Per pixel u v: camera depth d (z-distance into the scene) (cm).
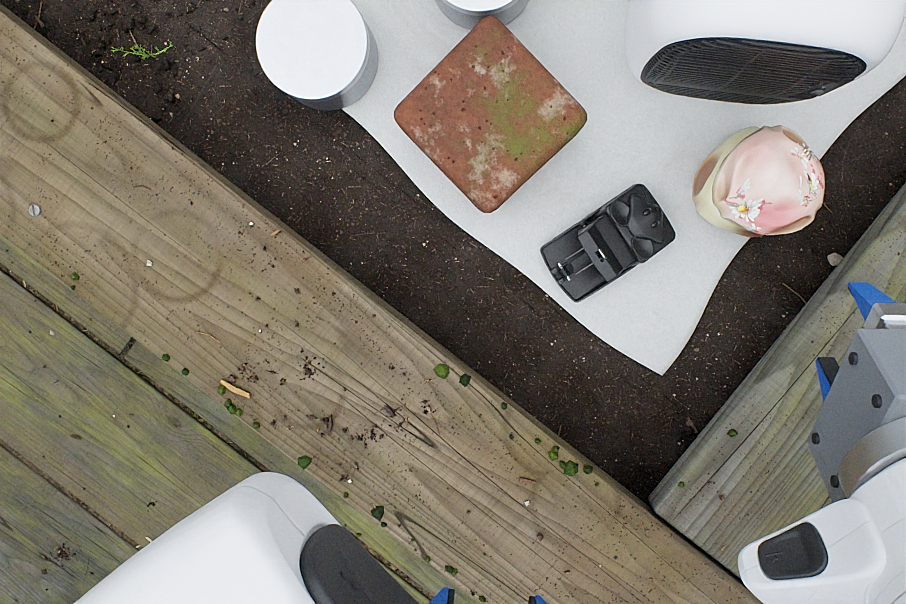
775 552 32.3
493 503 52.1
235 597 8.6
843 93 55.8
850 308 50.3
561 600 52.5
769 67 43.6
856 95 55.7
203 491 117.9
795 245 57.1
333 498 117.3
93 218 51.6
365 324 51.5
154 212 51.5
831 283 51.4
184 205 51.4
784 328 57.2
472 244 57.9
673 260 57.2
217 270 51.6
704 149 56.5
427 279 58.3
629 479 58.8
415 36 56.7
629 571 52.1
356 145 57.7
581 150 56.9
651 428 58.4
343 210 58.1
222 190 51.2
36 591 120.2
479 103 50.5
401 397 51.8
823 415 37.4
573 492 51.9
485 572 52.5
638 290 57.5
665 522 52.9
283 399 52.1
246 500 9.2
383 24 56.7
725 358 57.8
